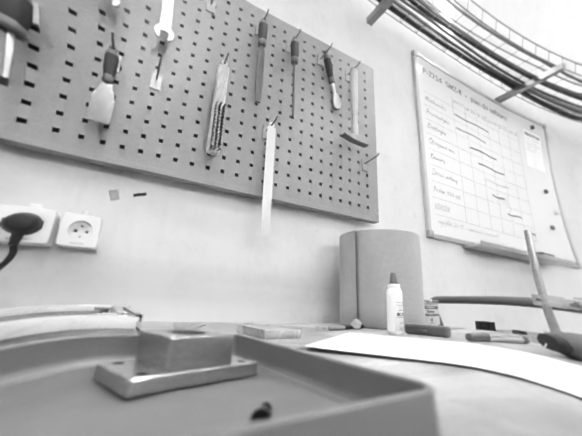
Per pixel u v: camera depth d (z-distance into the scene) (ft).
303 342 1.266
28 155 2.028
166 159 2.308
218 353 0.609
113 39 2.102
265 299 2.636
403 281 2.393
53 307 1.699
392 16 4.267
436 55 5.054
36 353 0.666
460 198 4.430
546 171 6.107
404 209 3.806
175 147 2.362
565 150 6.750
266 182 2.572
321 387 0.558
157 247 2.291
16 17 1.933
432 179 4.174
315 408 0.472
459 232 4.237
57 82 2.063
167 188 2.418
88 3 2.282
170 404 0.460
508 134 5.698
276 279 2.727
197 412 0.432
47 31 2.120
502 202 5.053
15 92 1.960
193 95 2.529
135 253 2.207
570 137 6.958
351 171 3.266
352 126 3.226
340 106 3.314
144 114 2.293
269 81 2.962
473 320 4.050
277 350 0.706
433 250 3.925
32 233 1.817
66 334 0.896
